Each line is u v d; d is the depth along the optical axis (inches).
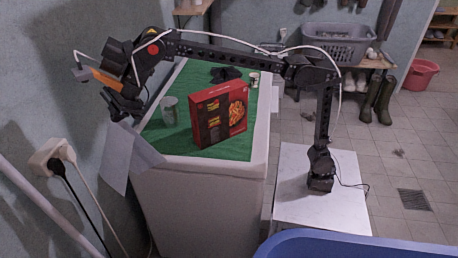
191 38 84.72
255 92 51.81
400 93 112.45
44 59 29.75
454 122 96.51
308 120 99.07
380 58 98.56
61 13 31.59
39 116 29.75
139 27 50.70
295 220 37.84
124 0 44.76
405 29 96.58
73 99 34.85
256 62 26.99
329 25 98.64
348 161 46.40
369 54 97.07
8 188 26.74
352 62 93.19
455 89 113.94
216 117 37.57
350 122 97.94
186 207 45.15
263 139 41.18
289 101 109.63
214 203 43.11
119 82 25.28
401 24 95.75
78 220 37.83
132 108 26.00
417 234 63.77
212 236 50.04
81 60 35.71
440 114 100.43
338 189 41.83
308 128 95.84
